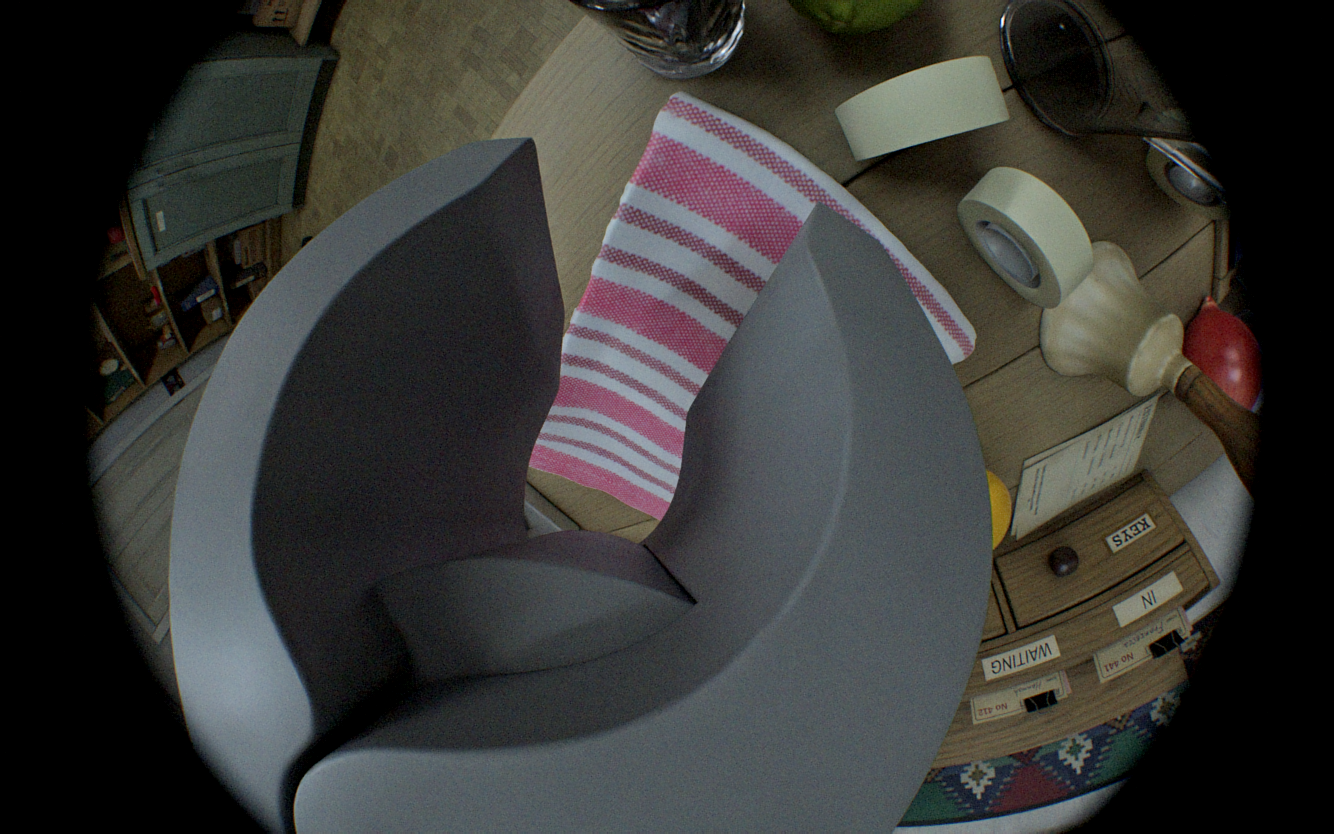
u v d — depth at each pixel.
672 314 0.145
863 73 0.076
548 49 0.529
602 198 0.128
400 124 0.661
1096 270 0.073
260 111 0.343
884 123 0.060
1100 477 0.140
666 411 0.179
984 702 0.165
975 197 0.073
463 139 0.698
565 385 0.171
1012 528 0.188
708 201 0.109
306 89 0.443
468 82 0.585
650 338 0.153
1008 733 0.135
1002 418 0.144
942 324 0.109
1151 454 0.110
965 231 0.098
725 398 0.062
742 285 0.130
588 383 0.173
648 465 0.209
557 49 0.088
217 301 0.777
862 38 0.067
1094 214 0.066
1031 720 0.126
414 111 0.635
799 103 0.090
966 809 0.106
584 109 0.104
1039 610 0.147
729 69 0.087
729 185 0.104
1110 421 0.114
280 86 0.343
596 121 0.107
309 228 0.945
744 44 0.079
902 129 0.057
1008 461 0.160
